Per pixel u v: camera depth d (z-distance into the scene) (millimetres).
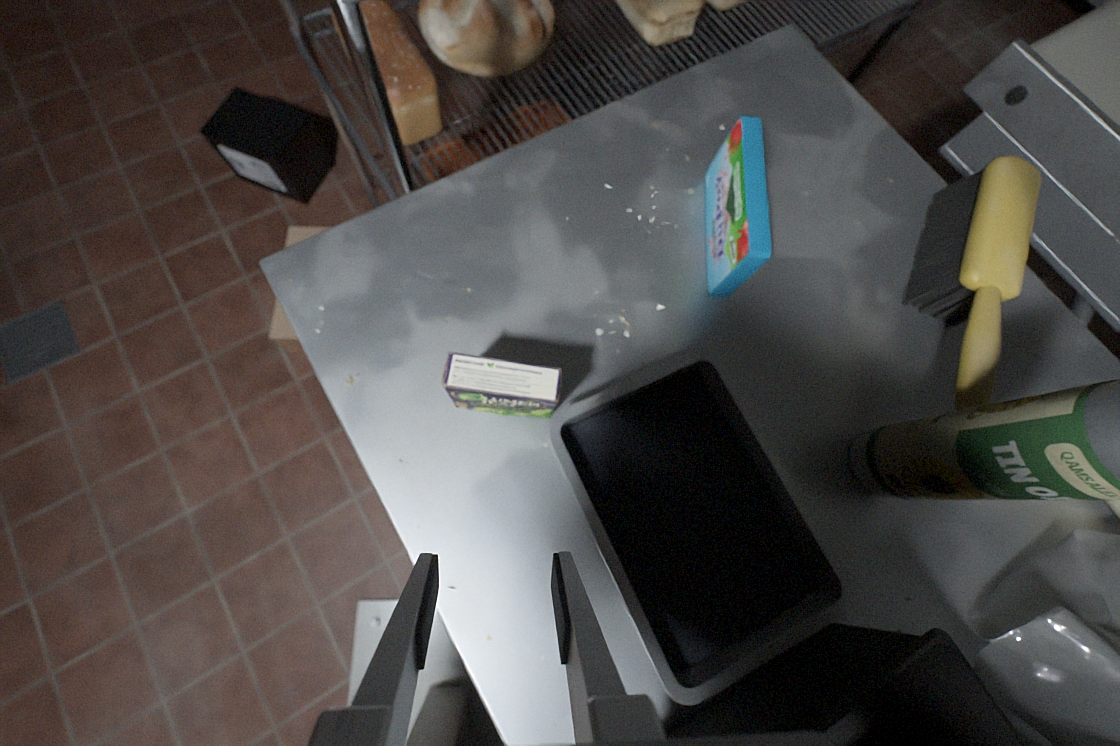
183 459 1173
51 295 1275
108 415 1192
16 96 1456
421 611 128
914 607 350
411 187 561
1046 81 504
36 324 1249
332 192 1433
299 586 1107
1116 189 499
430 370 378
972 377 334
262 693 1039
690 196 448
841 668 273
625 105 476
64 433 1172
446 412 369
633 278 417
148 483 1151
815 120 488
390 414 366
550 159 449
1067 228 549
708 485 346
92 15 1572
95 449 1166
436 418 367
